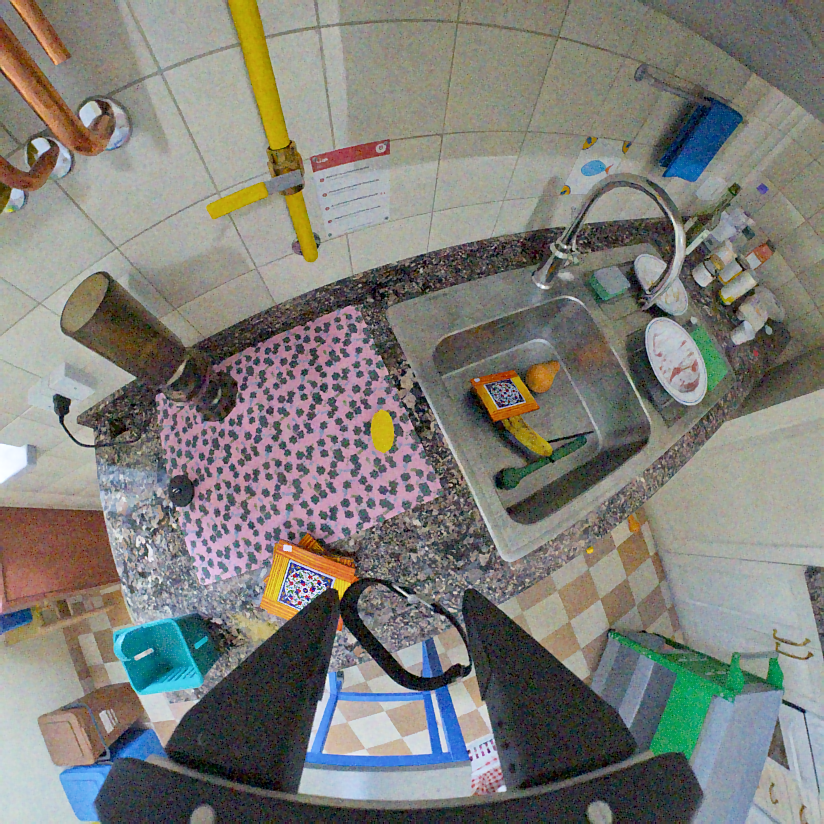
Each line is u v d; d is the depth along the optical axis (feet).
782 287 2.147
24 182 0.328
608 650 3.438
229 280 1.333
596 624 3.861
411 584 1.438
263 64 0.461
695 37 0.594
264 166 0.885
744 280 1.834
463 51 0.676
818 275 1.679
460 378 2.367
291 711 0.210
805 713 1.301
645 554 4.211
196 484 1.509
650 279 2.105
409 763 1.064
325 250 1.472
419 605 1.406
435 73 0.747
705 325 2.059
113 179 0.592
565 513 1.560
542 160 1.326
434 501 1.567
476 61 0.723
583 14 0.551
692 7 0.231
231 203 0.768
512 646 0.314
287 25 0.454
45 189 0.463
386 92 0.779
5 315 0.645
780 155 1.497
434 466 1.618
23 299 0.663
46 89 0.222
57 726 1.689
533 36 0.638
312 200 1.145
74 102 0.346
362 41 0.571
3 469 1.167
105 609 3.210
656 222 2.249
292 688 0.240
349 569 1.303
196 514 1.460
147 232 0.844
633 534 4.318
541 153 1.273
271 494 1.529
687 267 2.289
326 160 0.980
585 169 1.457
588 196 1.232
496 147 1.180
